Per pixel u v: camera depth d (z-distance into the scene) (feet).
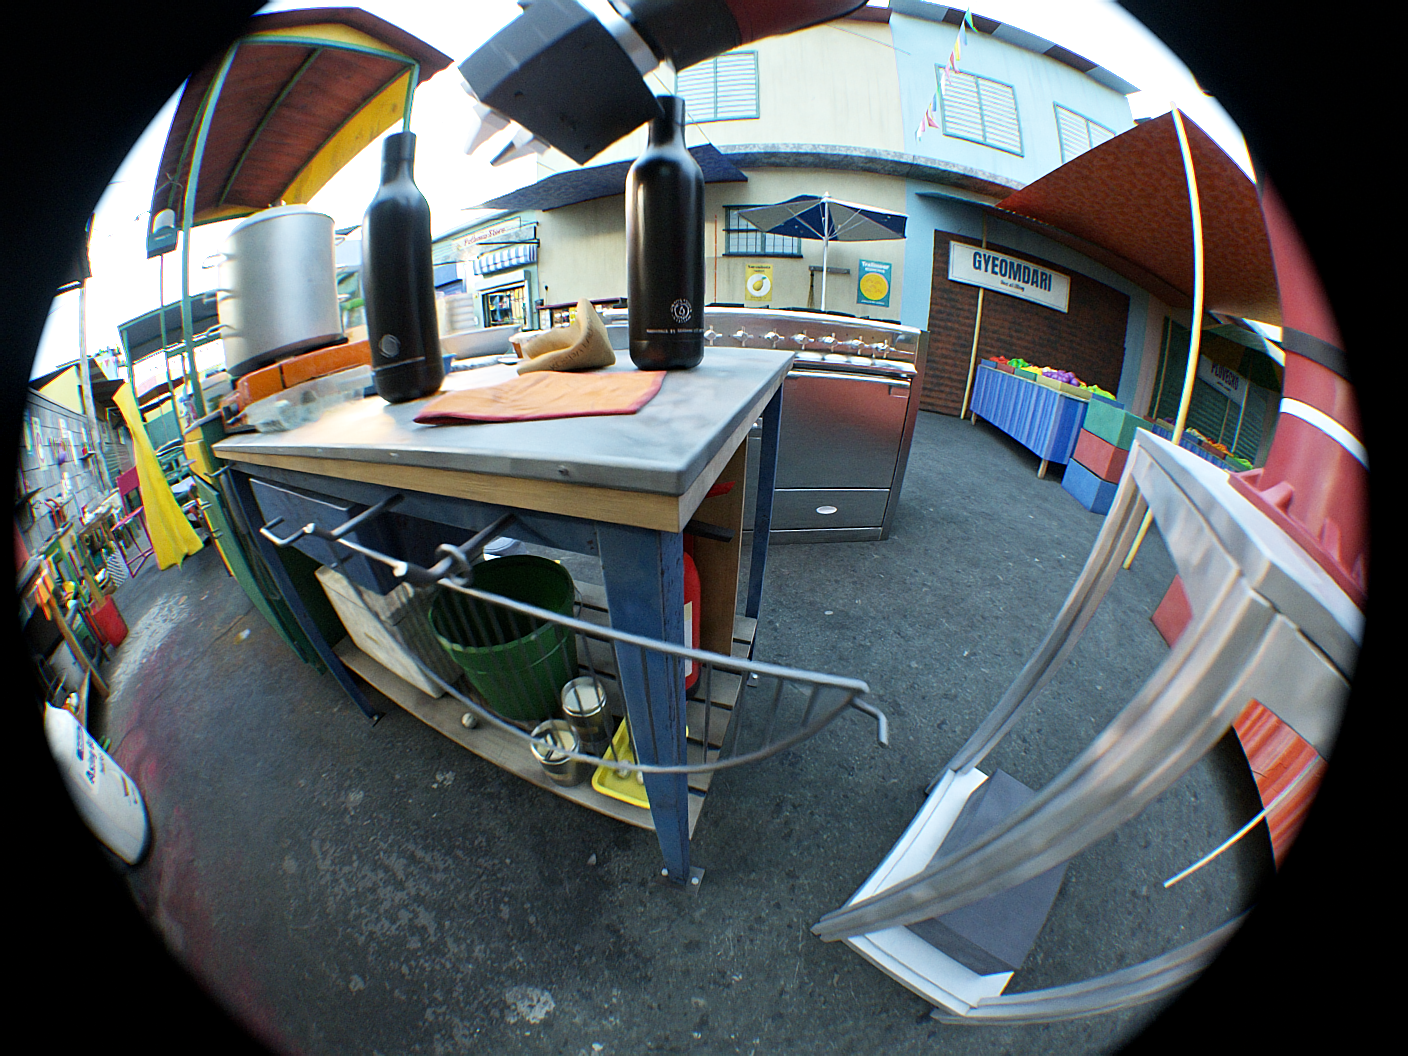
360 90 1.222
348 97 1.220
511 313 24.230
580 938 1.409
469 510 0.612
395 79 1.275
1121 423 5.139
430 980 0.908
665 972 1.260
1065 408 6.811
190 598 3.249
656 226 0.843
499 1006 0.900
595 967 1.254
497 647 1.587
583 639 0.470
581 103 0.518
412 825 1.837
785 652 3.515
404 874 1.500
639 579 0.549
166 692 1.673
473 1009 0.829
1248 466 3.707
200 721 1.703
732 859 1.914
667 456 0.414
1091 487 6.230
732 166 9.632
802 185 11.156
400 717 2.625
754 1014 1.003
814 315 3.568
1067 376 6.772
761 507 2.391
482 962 1.135
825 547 5.109
